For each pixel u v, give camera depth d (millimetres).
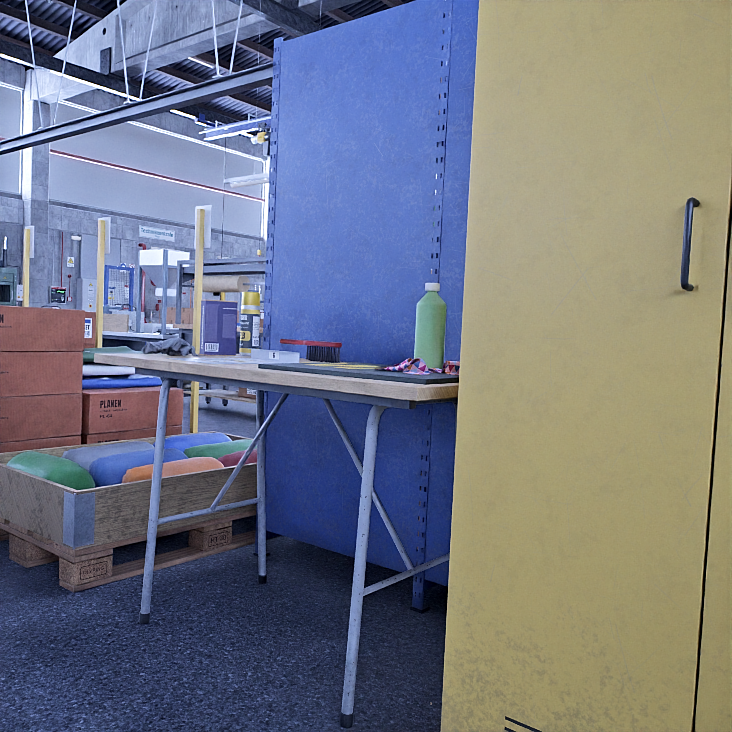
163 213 22355
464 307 1351
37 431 3203
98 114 6247
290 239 2638
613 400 1174
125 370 3713
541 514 1257
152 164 21924
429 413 2273
